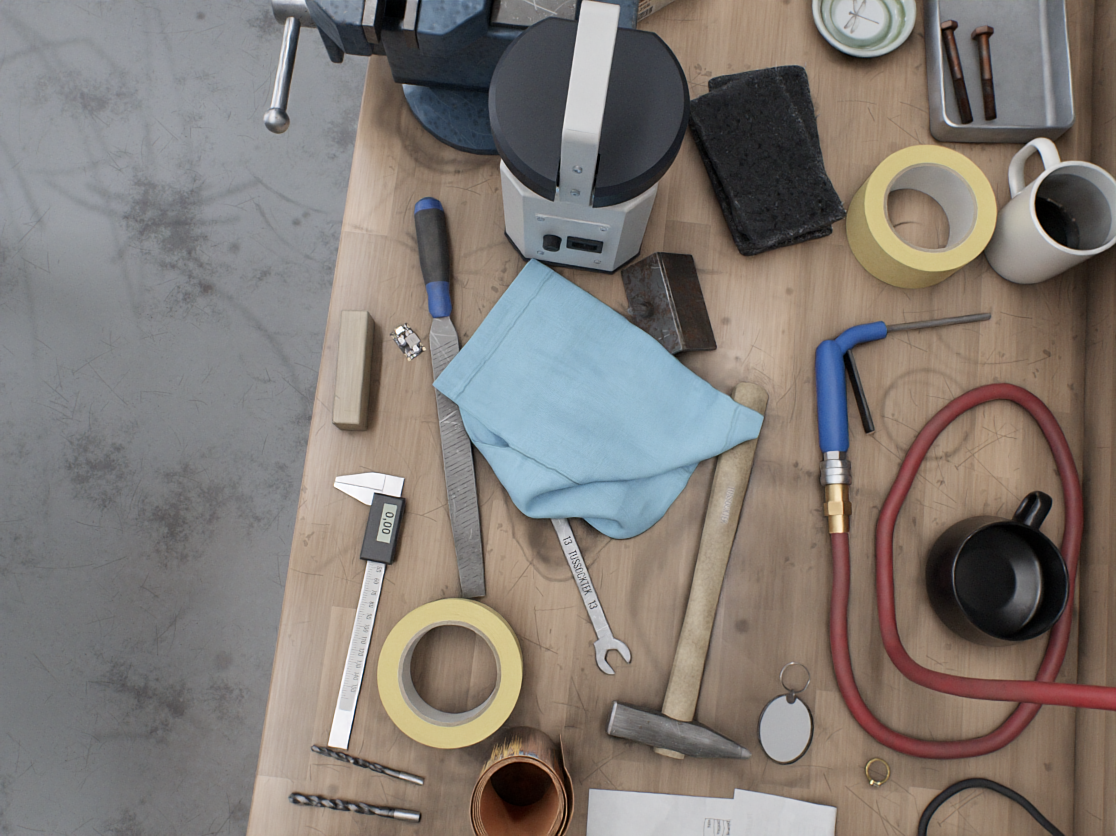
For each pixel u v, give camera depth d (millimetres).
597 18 593
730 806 793
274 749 797
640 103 679
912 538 832
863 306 865
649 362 838
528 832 707
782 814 790
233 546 1712
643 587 822
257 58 1862
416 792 793
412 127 887
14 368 1759
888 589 810
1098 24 903
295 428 1748
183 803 1642
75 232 1801
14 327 1771
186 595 1698
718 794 796
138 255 1796
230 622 1691
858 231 847
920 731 806
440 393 835
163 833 1634
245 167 1826
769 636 817
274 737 799
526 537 828
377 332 855
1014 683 625
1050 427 836
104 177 1820
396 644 763
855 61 903
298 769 795
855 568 827
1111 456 801
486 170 881
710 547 808
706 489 837
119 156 1827
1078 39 910
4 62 1854
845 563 808
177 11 1876
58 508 1719
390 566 822
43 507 1719
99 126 1836
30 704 1665
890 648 776
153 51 1862
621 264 857
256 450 1740
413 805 792
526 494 796
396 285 862
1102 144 871
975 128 859
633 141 674
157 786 1646
